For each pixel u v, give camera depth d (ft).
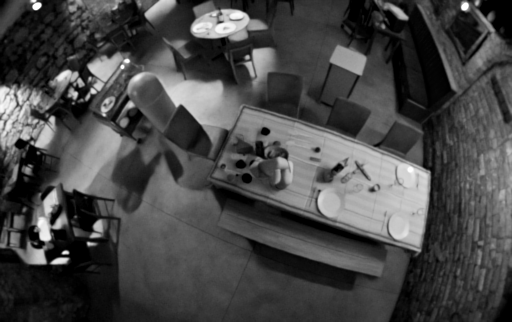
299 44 11.156
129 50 13.126
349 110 6.481
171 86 10.846
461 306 2.800
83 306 6.600
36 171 8.476
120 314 6.827
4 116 7.707
